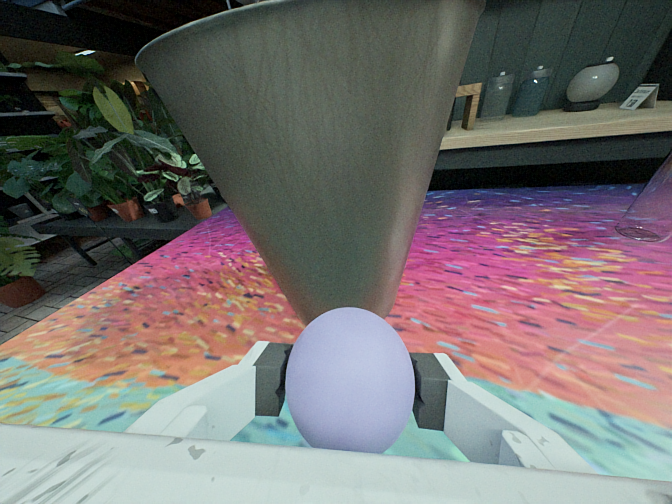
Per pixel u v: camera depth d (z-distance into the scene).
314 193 0.149
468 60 0.844
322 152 0.132
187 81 0.123
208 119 0.133
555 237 0.388
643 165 0.897
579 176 0.972
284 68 0.107
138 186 2.029
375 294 0.232
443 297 0.306
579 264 0.327
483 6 0.130
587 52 0.759
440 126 0.155
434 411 0.067
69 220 1.755
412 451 0.178
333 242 0.176
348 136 0.128
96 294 0.417
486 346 0.242
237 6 4.806
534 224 0.431
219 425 0.059
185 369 0.264
